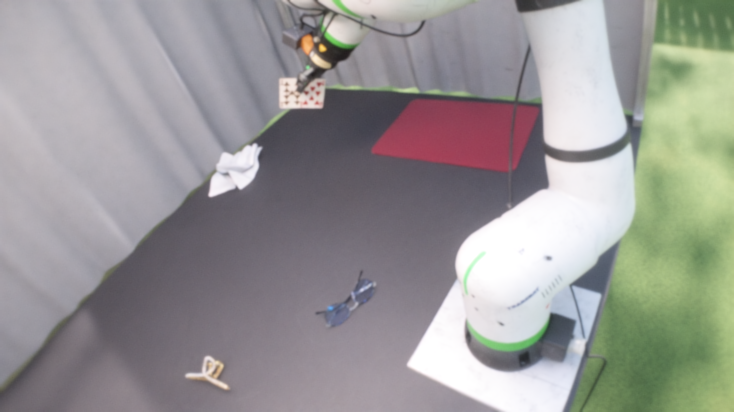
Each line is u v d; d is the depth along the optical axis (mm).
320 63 872
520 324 502
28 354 955
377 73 1479
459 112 1219
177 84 1204
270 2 1421
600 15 386
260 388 718
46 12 829
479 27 1087
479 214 888
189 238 1149
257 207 1161
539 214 495
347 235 963
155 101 1167
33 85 860
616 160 455
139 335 908
